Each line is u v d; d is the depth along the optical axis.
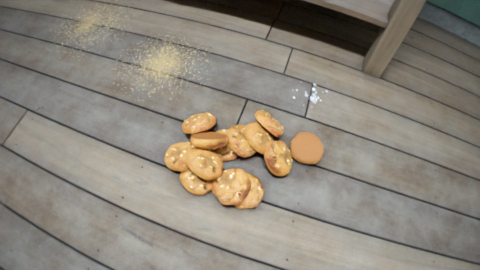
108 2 1.079
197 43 0.968
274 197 0.705
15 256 0.555
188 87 0.862
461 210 0.714
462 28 1.257
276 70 0.928
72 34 0.965
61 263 0.567
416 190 0.741
